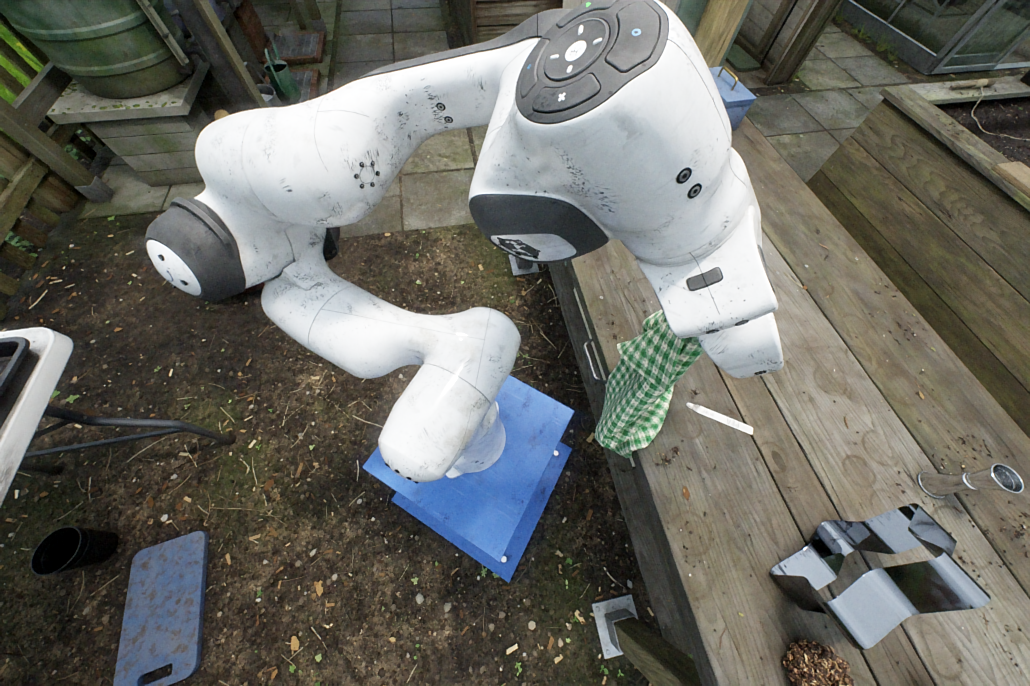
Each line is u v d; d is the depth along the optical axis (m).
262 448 1.376
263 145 0.302
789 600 0.538
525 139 0.179
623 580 1.202
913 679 0.497
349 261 1.842
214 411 1.442
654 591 0.977
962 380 0.729
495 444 0.703
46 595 1.138
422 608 1.148
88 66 1.574
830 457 0.644
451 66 0.287
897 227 1.701
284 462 1.354
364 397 1.486
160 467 1.332
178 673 1.037
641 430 0.653
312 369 1.538
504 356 0.475
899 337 0.775
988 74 3.065
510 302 1.747
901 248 1.698
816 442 0.657
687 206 0.193
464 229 1.982
